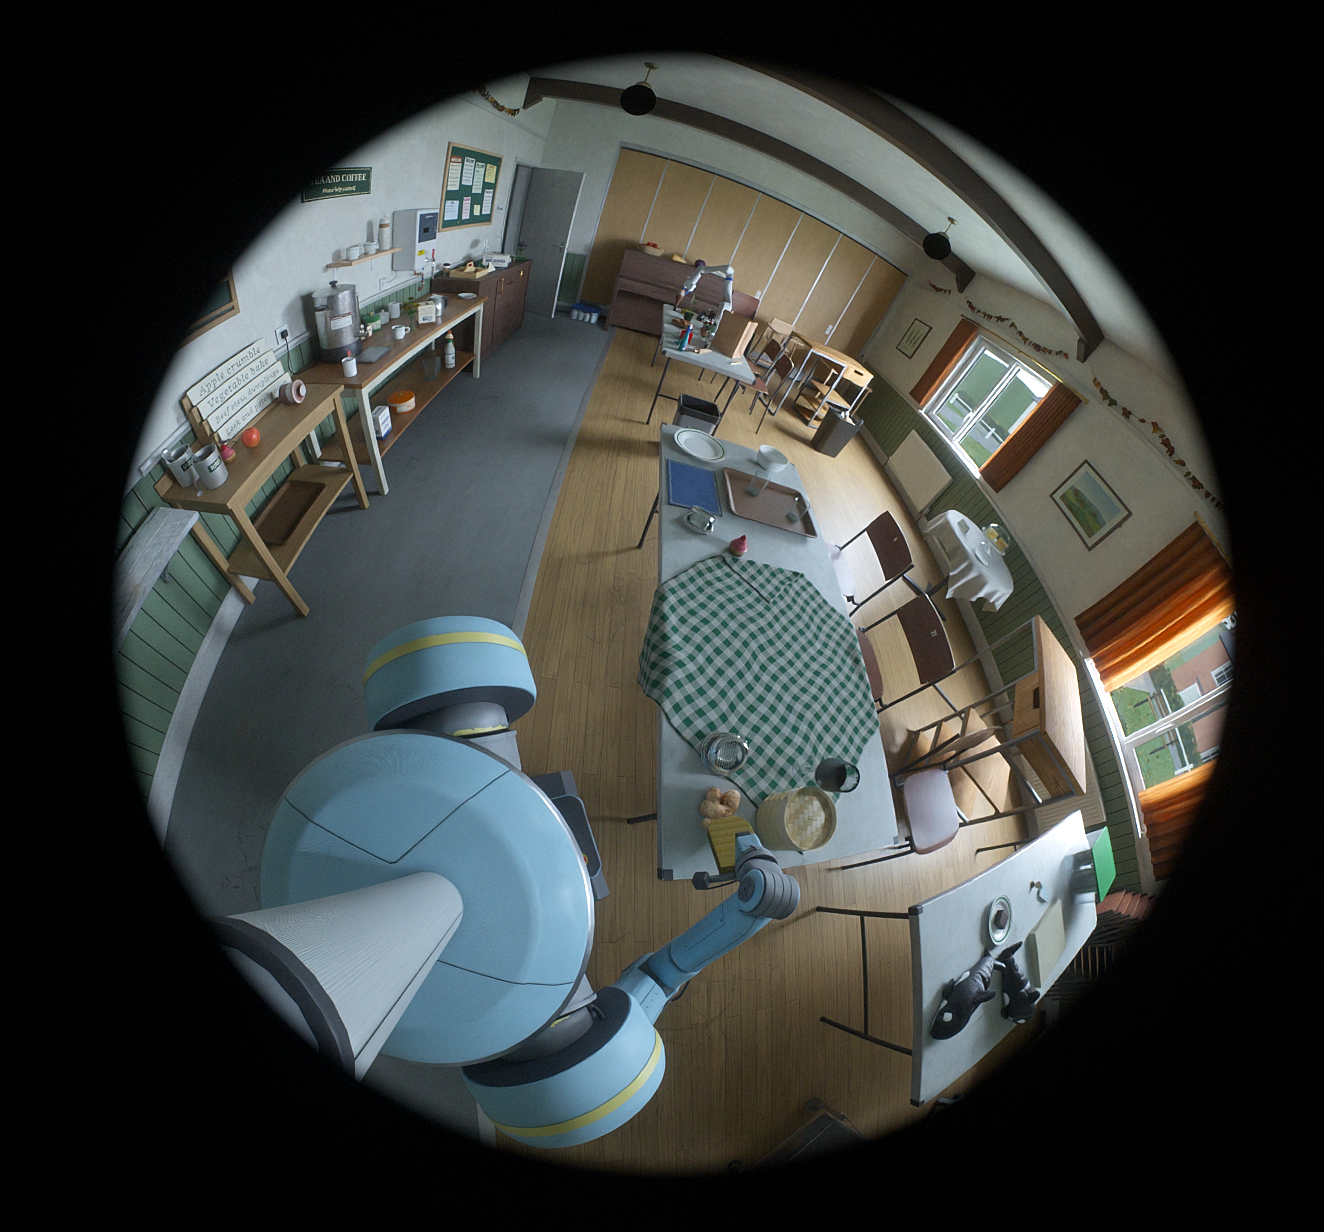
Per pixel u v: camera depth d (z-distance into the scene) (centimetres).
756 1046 95.6
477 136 132.1
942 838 129.0
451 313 187.5
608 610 193.0
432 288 206.9
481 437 234.9
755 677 108.4
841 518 326.1
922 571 333.6
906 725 217.1
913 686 238.9
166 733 66.4
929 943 74.6
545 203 284.8
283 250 66.7
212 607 97.3
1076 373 183.7
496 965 18.6
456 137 115.0
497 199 223.1
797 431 409.7
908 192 176.2
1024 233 110.6
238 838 74.1
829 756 101.5
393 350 144.7
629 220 335.9
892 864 161.0
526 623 174.1
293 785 21.1
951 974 68.9
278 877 14.9
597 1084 16.6
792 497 170.0
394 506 182.1
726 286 277.4
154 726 60.2
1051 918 83.5
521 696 41.6
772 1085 83.8
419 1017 13.8
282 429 93.2
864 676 122.4
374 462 163.8
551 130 214.2
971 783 175.9
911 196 180.8
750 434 358.9
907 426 411.9
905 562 171.2
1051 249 107.8
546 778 128.5
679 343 250.3
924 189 153.4
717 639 111.4
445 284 207.0
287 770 98.8
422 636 33.5
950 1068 47.7
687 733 92.6
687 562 124.5
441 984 16.1
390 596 155.7
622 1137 59.6
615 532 223.9
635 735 162.6
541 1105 13.9
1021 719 129.7
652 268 370.5
